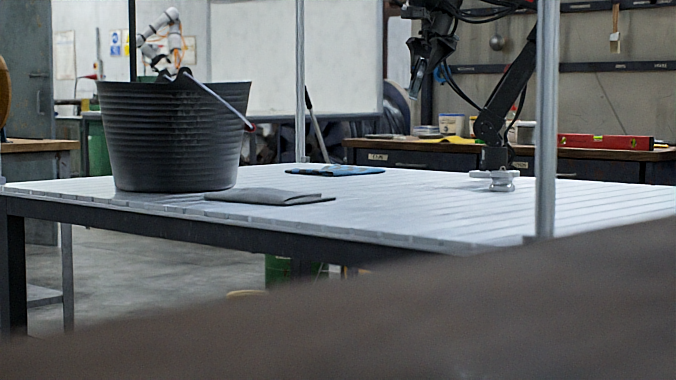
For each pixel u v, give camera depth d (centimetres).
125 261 663.6
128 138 214.0
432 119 523.3
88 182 242.2
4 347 35.1
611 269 50.1
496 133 249.9
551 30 136.2
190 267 640.8
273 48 851.1
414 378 31.3
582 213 180.4
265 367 32.6
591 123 464.6
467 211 184.8
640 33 446.0
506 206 191.4
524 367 32.5
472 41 503.8
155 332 37.3
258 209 188.3
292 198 194.5
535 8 246.6
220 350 34.7
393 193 215.6
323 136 860.2
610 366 32.6
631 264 51.6
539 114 138.1
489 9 492.5
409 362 33.1
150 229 199.4
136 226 202.4
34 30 708.8
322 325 38.3
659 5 436.3
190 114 211.5
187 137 212.5
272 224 175.2
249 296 43.7
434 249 151.7
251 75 869.7
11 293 237.7
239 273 619.7
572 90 469.7
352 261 164.3
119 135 215.4
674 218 69.8
